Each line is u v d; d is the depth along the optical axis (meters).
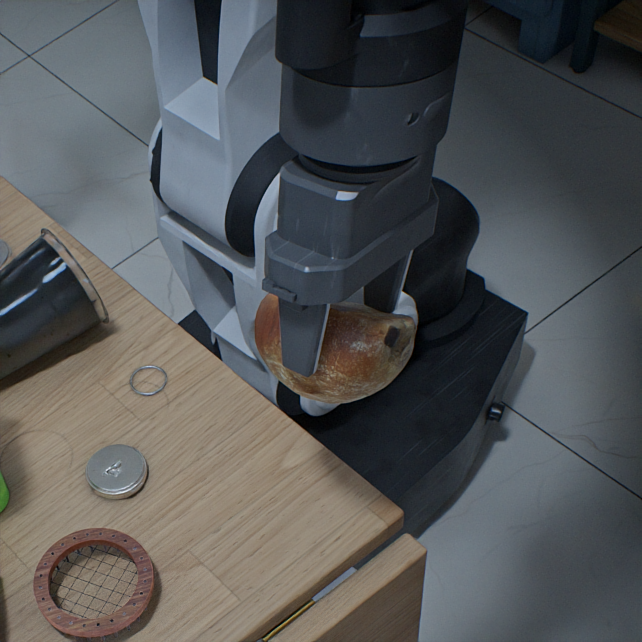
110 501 0.962
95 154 2.332
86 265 1.114
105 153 2.330
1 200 1.181
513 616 1.663
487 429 1.778
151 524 0.943
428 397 1.682
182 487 0.958
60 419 1.017
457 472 1.696
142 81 2.430
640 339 1.890
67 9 2.595
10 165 2.352
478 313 1.741
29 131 2.399
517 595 1.680
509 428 1.836
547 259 2.009
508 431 1.833
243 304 1.390
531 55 2.274
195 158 1.263
